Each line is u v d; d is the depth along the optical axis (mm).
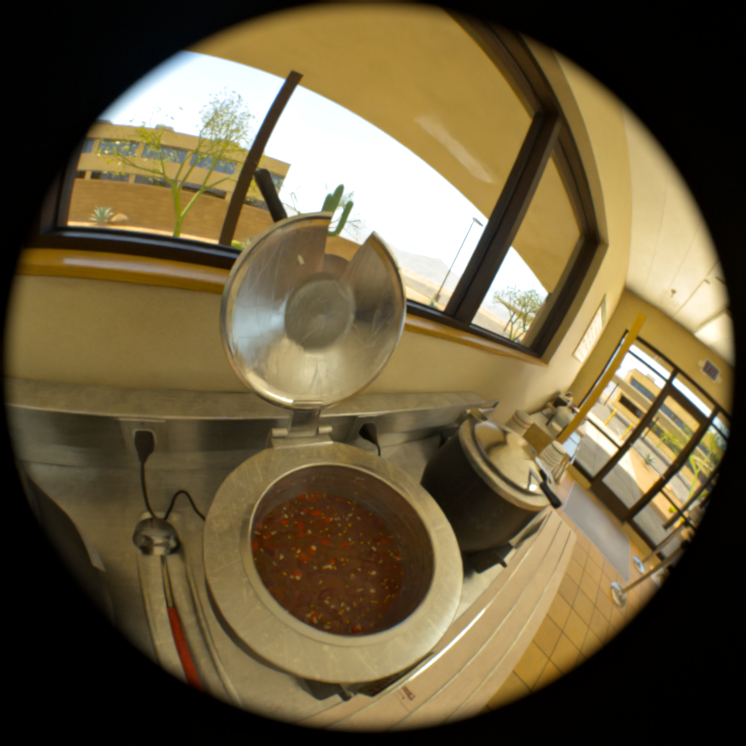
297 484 308
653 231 1102
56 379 223
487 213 3110
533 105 489
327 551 270
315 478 322
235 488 230
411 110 1401
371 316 352
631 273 2030
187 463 436
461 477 483
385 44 692
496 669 263
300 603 196
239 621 119
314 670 102
